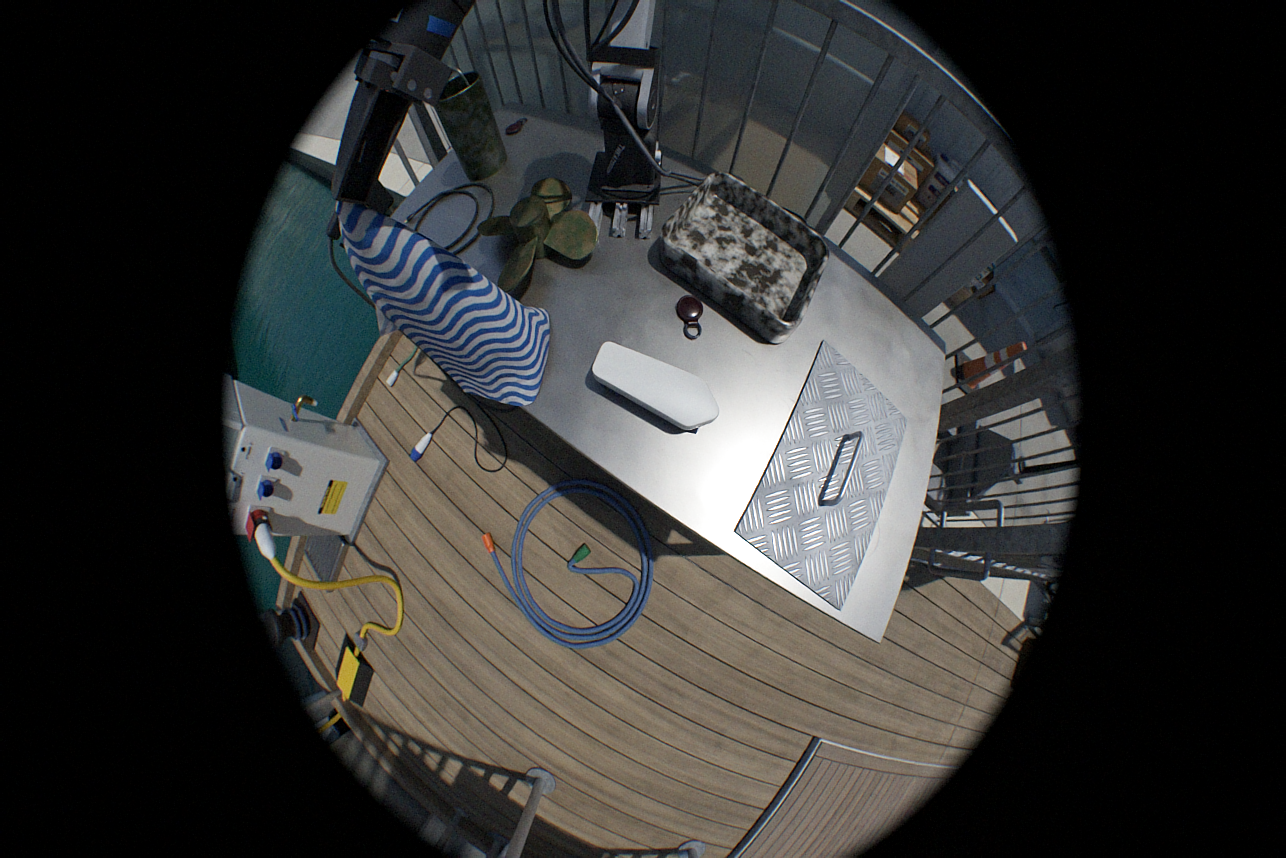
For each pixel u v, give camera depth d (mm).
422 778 769
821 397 402
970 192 279
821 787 853
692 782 877
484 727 888
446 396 1195
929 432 406
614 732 927
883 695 962
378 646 918
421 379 1207
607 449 379
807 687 985
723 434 389
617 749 909
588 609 1041
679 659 1011
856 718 940
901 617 1051
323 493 801
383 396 1179
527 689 949
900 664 996
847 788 840
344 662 827
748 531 358
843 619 339
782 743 923
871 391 410
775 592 1079
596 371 354
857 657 1027
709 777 884
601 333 413
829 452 385
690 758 908
